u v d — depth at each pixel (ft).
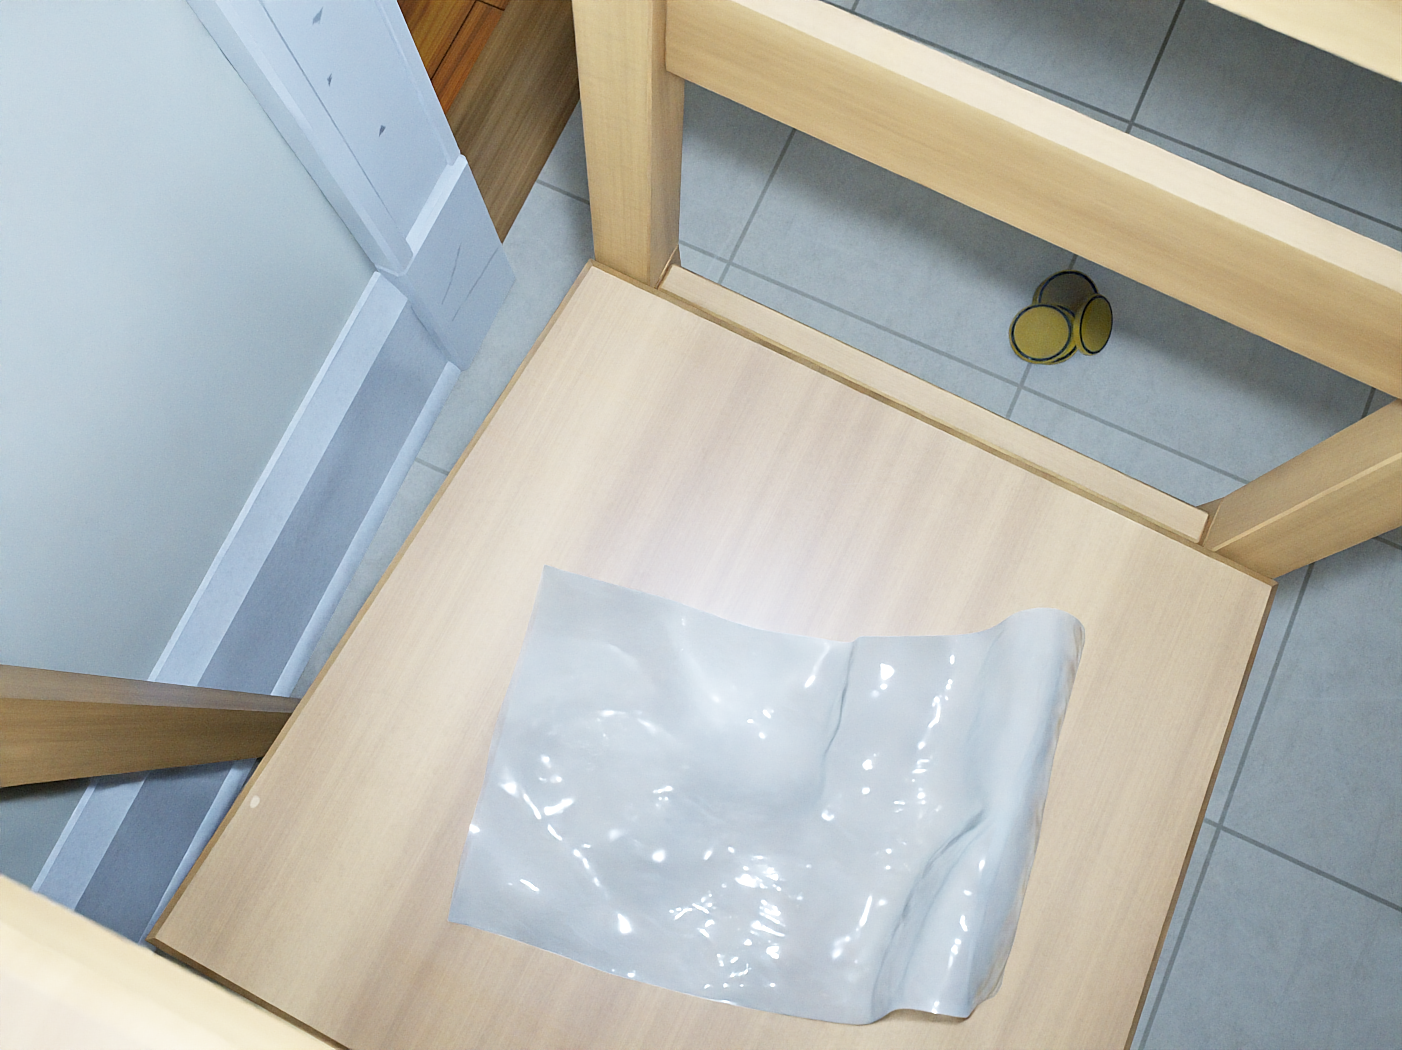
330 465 2.670
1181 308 3.201
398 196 2.376
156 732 1.789
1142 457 3.110
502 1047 1.436
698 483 1.590
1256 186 3.278
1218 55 3.369
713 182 3.299
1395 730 2.947
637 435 1.605
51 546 1.852
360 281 2.499
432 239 2.561
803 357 1.718
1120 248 1.159
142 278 1.779
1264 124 3.320
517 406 1.616
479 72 3.371
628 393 1.619
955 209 3.272
